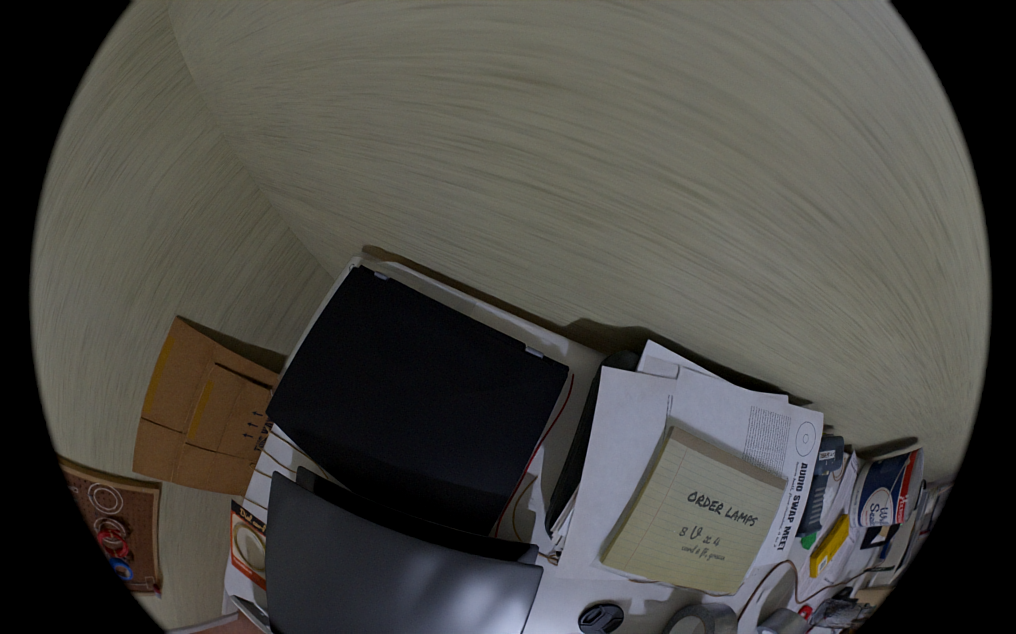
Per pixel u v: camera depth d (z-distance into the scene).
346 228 0.483
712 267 0.204
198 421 0.450
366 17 0.131
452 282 0.471
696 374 0.280
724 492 0.213
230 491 0.528
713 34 0.078
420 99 0.190
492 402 0.330
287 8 0.119
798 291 0.167
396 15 0.127
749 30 0.065
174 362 0.387
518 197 0.245
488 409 0.327
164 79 0.151
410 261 0.476
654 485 0.224
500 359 0.352
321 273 0.881
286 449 0.308
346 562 0.193
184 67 0.181
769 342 0.232
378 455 0.296
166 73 0.147
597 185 0.198
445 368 0.345
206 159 0.355
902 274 0.078
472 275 0.416
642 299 0.286
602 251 0.255
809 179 0.103
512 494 0.305
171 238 0.335
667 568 0.182
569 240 0.264
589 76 0.132
